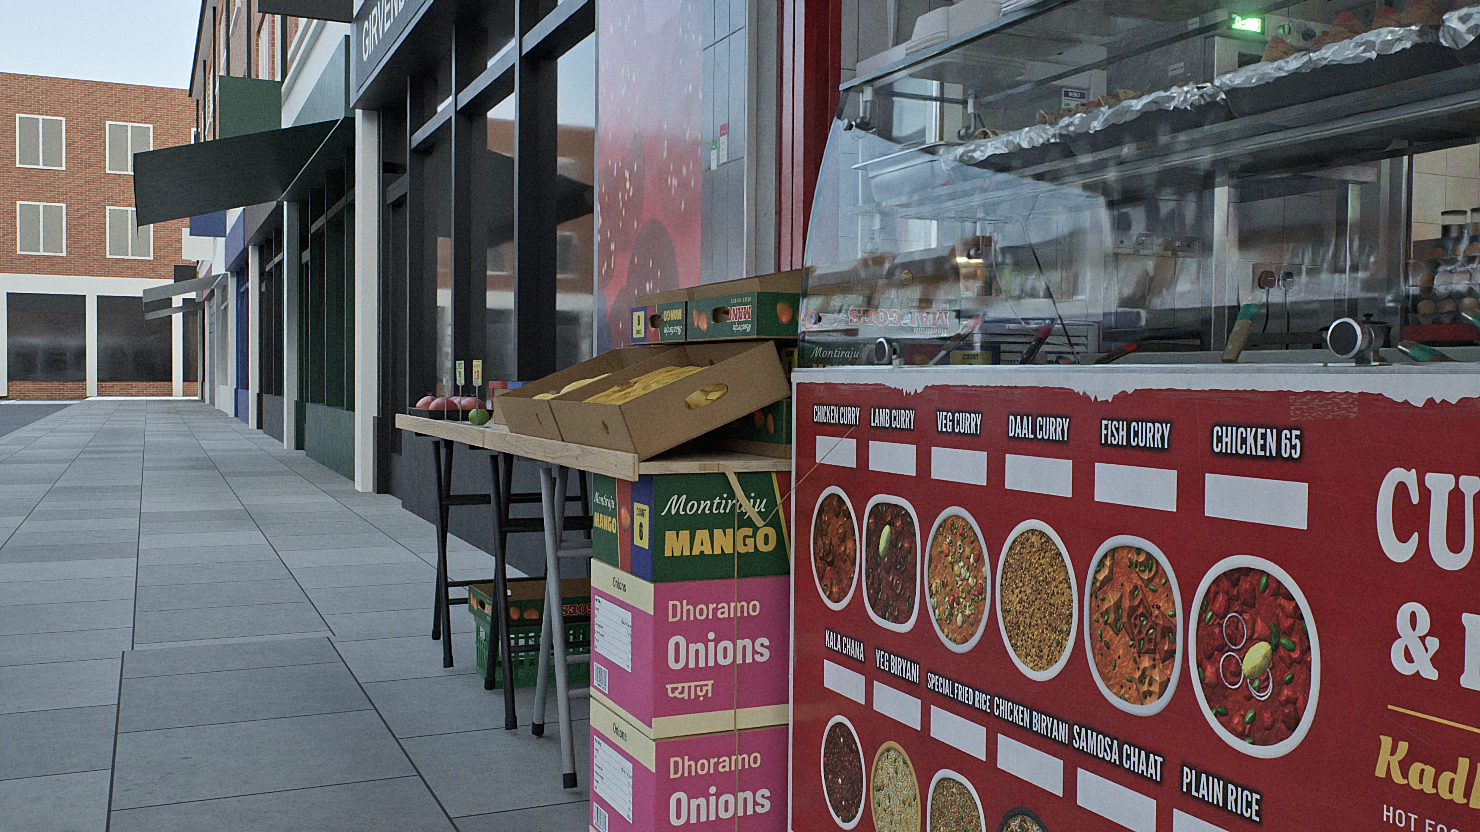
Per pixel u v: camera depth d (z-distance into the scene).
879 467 1.873
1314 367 1.177
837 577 1.988
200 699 3.418
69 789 2.674
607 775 2.352
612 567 2.328
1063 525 1.497
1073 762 1.481
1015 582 1.580
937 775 1.737
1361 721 1.129
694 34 3.732
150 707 3.332
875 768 1.886
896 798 1.833
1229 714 1.267
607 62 4.438
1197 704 1.306
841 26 3.111
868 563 1.902
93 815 2.519
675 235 3.870
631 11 4.217
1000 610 1.608
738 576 2.203
